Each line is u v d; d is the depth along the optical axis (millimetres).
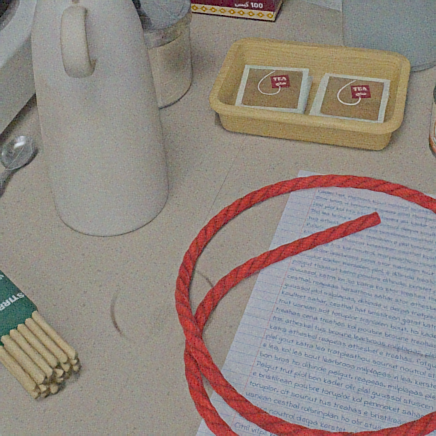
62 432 546
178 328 606
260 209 697
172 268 650
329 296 623
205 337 599
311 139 751
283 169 733
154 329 606
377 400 555
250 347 591
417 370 571
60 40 564
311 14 928
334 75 803
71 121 622
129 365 584
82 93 609
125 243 673
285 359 582
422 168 727
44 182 732
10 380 578
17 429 549
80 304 627
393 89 803
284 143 760
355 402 554
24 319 584
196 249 652
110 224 671
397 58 797
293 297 624
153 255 662
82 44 562
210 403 548
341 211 691
